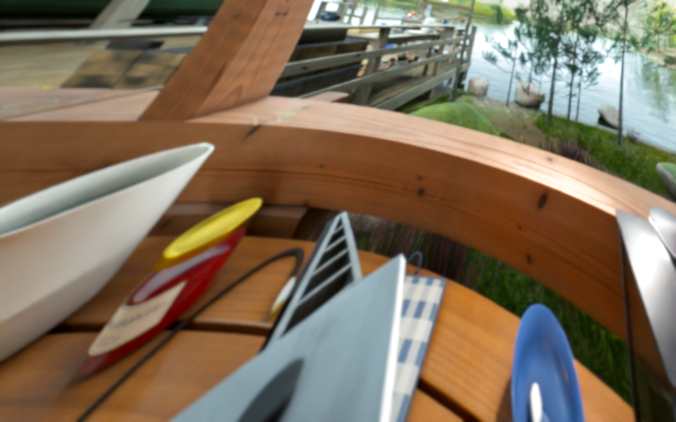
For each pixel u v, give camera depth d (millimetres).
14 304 443
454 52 3892
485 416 373
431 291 440
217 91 669
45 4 4169
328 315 53
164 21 5077
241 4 698
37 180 656
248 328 434
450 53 3732
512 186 498
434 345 406
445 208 513
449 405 378
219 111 681
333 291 79
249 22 684
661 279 319
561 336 401
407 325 410
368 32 2508
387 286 55
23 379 438
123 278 511
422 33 3143
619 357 1044
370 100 2344
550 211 480
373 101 2327
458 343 409
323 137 588
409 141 559
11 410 419
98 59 1515
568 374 385
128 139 652
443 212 513
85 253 461
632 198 518
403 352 392
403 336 402
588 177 540
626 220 391
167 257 438
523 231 483
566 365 389
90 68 1509
